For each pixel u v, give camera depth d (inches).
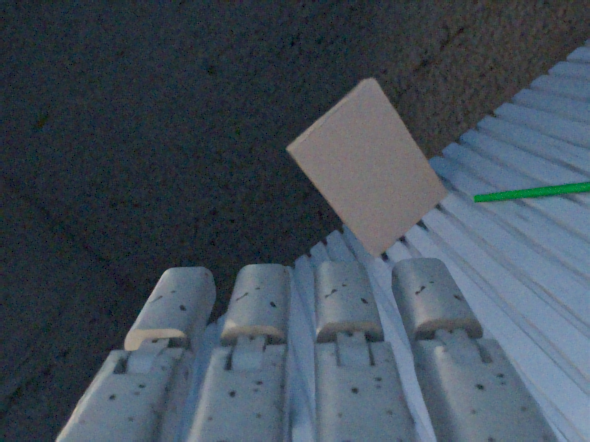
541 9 43.19
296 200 47.58
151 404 2.95
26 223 43.04
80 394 43.70
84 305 45.28
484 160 24.26
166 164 43.86
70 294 44.46
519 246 18.55
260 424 2.73
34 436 40.44
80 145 41.90
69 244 45.34
